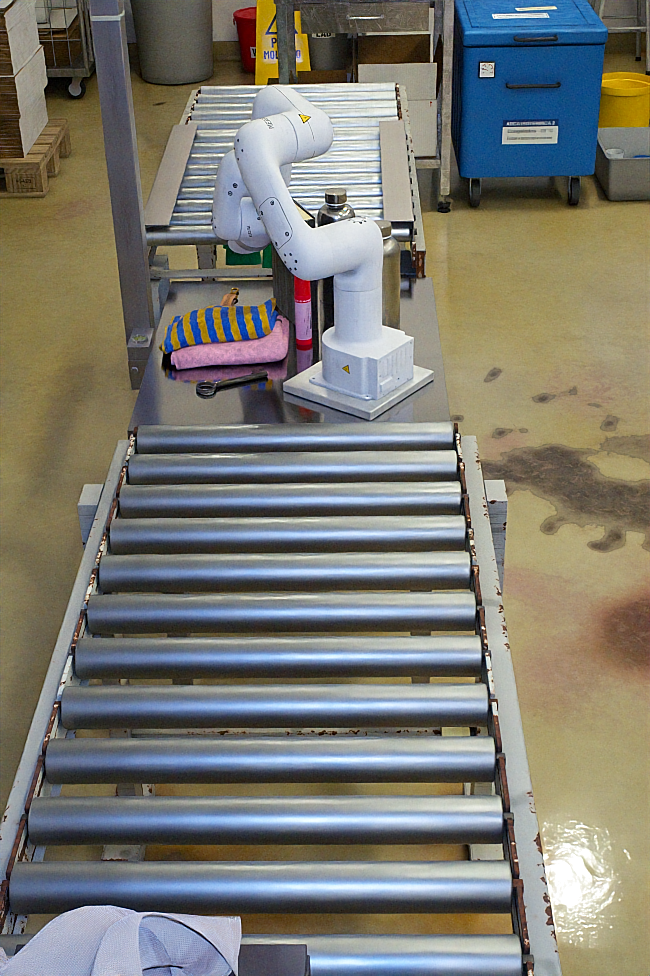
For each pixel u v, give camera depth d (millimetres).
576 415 3652
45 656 2811
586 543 3120
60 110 6365
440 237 4819
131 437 2110
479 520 1915
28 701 2689
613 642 2802
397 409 2242
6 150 5257
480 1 5107
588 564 3047
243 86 3816
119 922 796
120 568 1776
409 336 2269
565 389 3785
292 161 2182
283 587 1777
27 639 2863
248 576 1770
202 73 6733
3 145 5248
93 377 3927
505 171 4953
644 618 2870
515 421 3632
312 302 2492
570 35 4693
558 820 2375
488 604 1743
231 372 2377
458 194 5207
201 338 2400
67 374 3948
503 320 4194
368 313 2211
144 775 1466
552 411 3675
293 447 2081
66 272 4626
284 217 2101
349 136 3267
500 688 1599
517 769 1481
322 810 1384
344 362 2232
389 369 2233
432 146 4942
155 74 6696
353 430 2077
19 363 4020
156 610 1696
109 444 3581
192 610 1695
